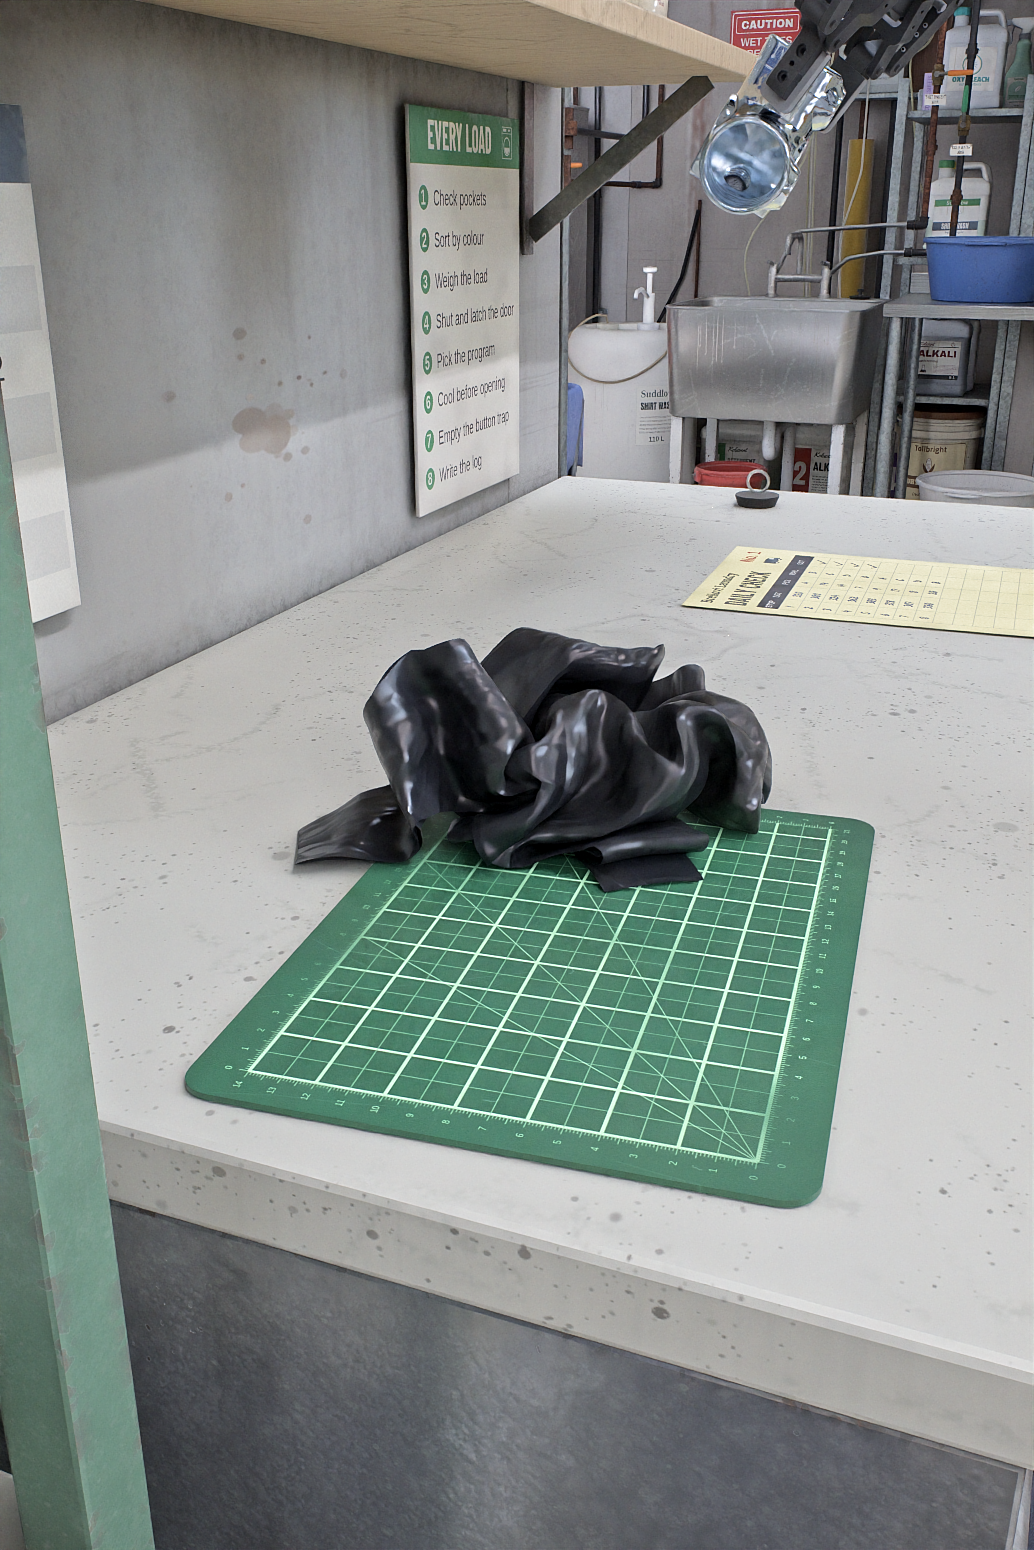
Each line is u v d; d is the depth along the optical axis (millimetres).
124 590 895
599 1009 531
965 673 922
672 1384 421
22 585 286
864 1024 527
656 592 1117
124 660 905
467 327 1294
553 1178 444
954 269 3960
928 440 4766
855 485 4609
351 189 1090
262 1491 512
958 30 4286
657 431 4645
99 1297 346
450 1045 508
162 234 882
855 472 4595
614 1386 430
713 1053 503
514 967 560
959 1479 393
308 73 1012
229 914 610
